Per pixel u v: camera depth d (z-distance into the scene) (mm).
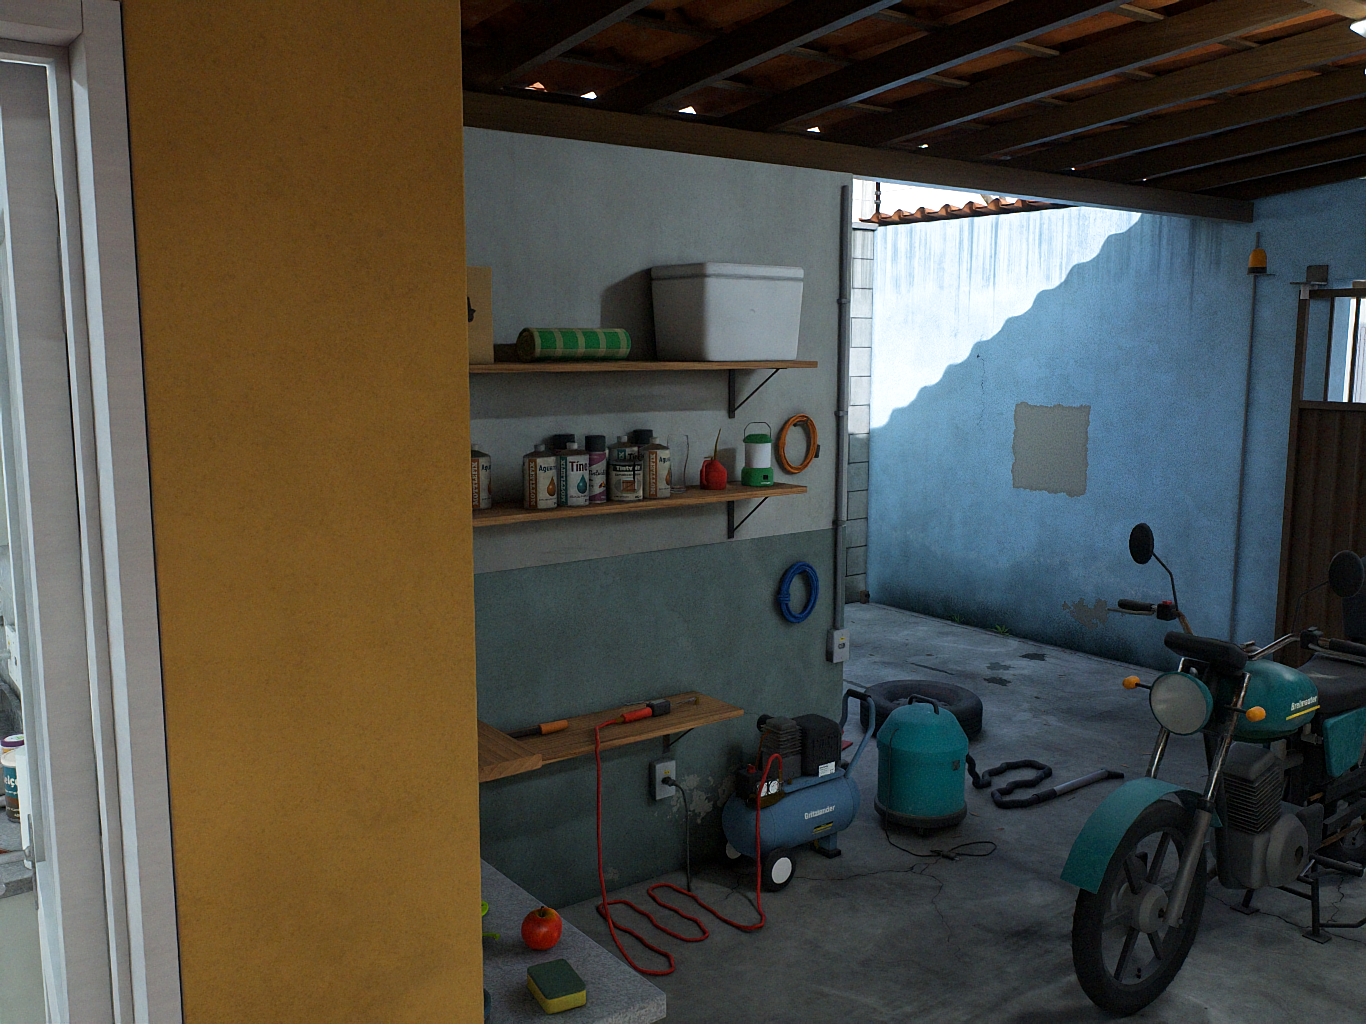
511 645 3680
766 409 4207
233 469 1109
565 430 3713
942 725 4450
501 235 3504
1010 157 5387
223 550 1112
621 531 3885
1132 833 3160
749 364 3745
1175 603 3548
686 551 4059
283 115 1101
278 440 1132
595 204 3688
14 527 1825
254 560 1130
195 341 1076
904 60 3570
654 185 3813
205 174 1065
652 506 3625
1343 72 4114
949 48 3433
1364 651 3155
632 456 3741
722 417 4090
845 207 4300
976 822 4612
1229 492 6328
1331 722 3637
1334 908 3920
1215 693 3360
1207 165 5652
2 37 1012
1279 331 6049
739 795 4064
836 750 4197
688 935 3730
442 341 1222
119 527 1055
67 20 987
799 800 4094
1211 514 6418
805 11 3124
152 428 1063
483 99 3448
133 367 1047
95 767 1197
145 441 1060
